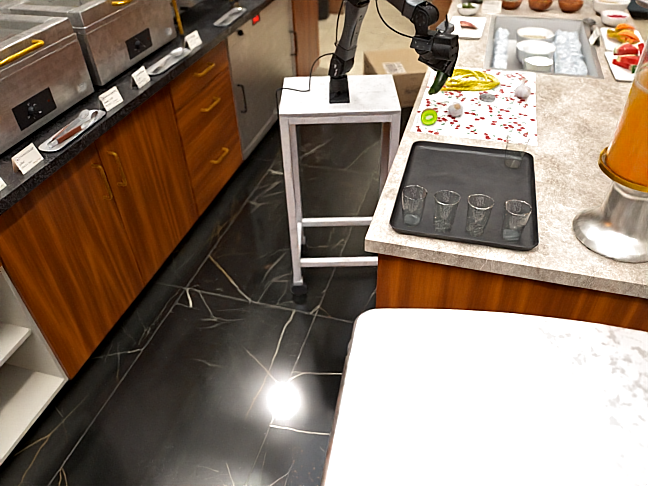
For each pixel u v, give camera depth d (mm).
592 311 1257
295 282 2335
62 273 1804
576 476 741
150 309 2352
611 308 1234
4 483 1744
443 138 1660
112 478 1749
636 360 892
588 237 1226
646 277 1148
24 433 1772
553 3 2767
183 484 1727
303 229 2770
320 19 5536
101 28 1976
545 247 1237
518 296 1294
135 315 2326
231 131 2910
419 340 942
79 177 1809
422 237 1280
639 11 5286
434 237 1266
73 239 1830
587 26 2458
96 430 1890
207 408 1949
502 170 1499
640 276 1151
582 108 1796
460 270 1296
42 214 1673
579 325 956
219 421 1905
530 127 1698
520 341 932
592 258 1202
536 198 1392
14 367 1976
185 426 1893
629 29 2417
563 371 880
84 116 1848
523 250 1219
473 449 778
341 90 1888
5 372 1959
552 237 1265
